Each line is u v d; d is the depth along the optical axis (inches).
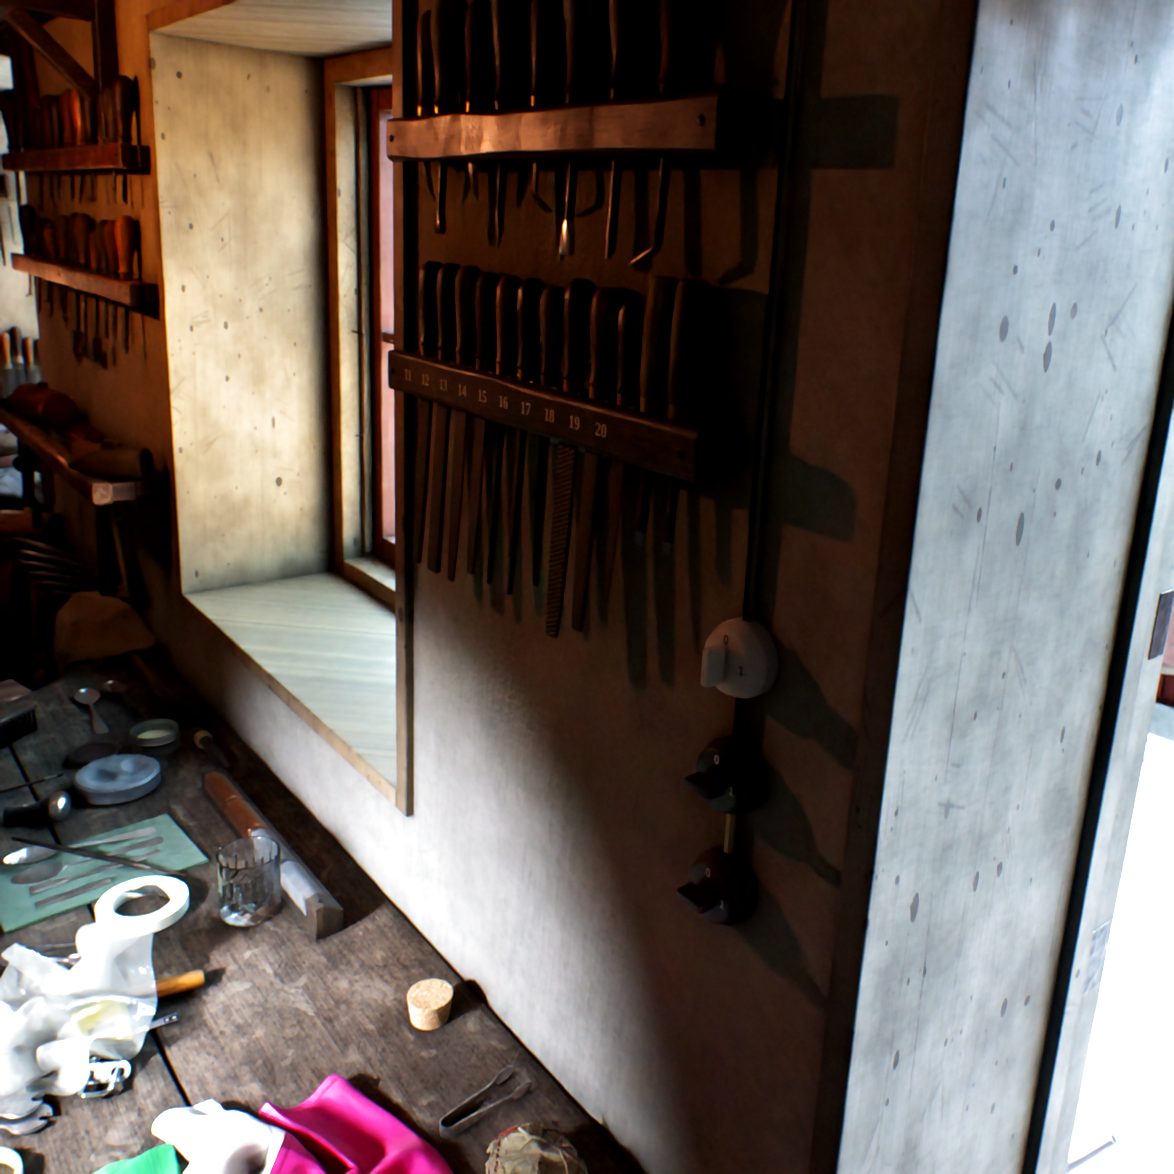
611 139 34.69
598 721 43.07
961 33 26.44
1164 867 127.09
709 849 37.75
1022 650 34.86
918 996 35.71
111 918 57.03
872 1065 34.76
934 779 33.13
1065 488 34.23
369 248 86.13
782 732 34.98
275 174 82.37
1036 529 33.65
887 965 33.90
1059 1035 43.09
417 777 56.73
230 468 85.32
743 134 31.81
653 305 35.06
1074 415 33.54
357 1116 45.78
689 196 35.31
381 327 87.00
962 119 26.73
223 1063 48.77
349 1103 46.14
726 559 36.06
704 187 34.72
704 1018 40.05
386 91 81.43
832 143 30.51
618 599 41.04
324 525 91.61
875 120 29.29
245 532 87.30
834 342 31.33
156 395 85.43
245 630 78.53
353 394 88.59
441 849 55.55
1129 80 31.15
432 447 51.04
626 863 42.76
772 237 32.71
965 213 27.59
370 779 60.39
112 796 68.87
